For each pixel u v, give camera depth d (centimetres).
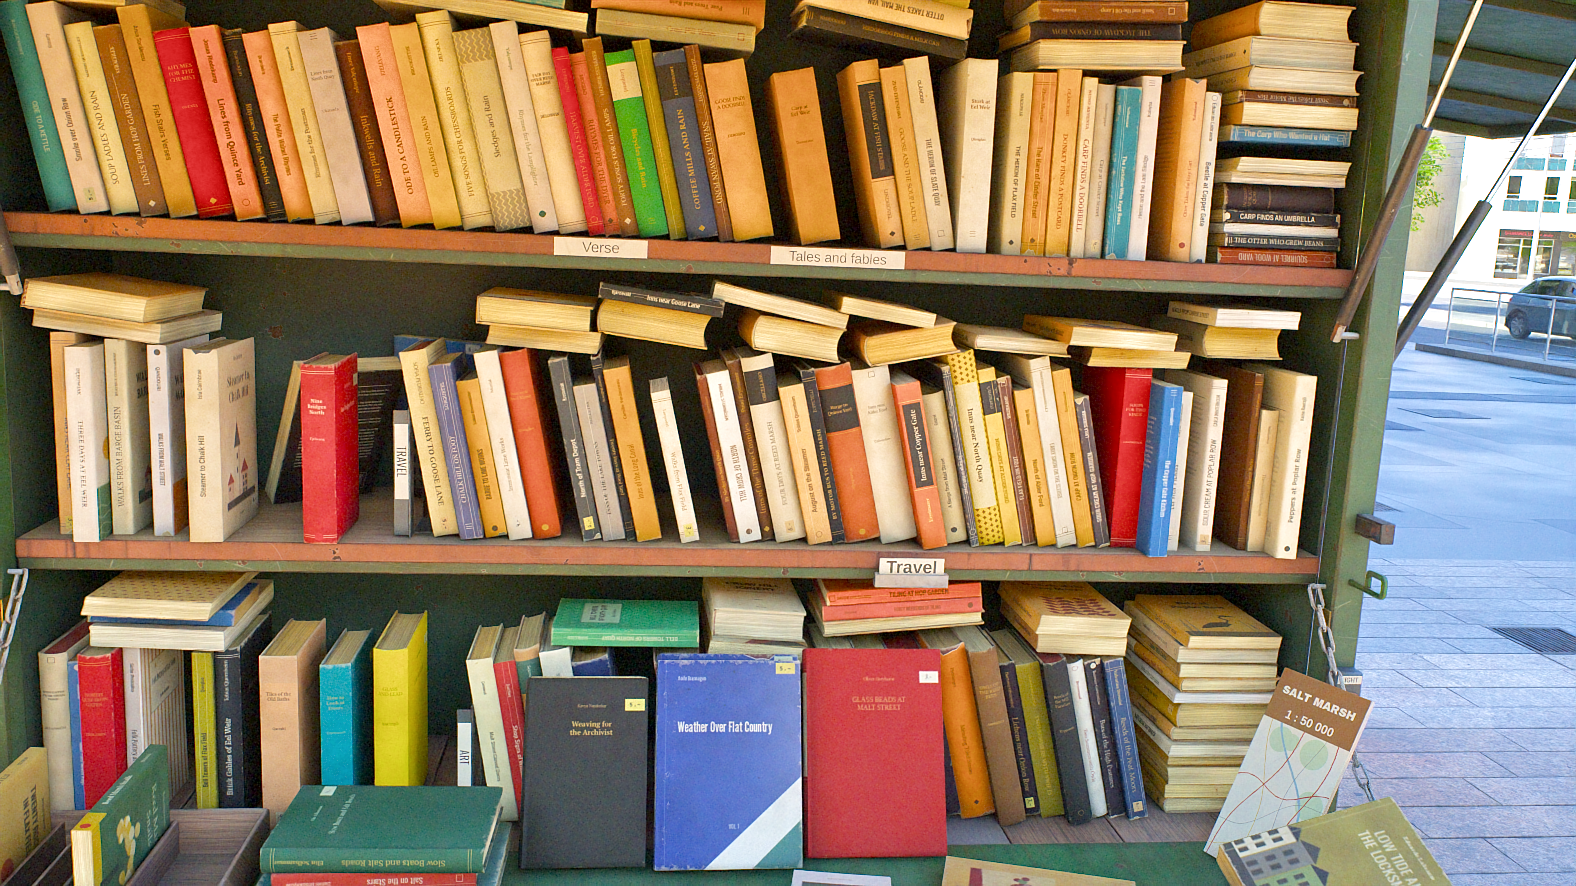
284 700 145.8
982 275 144.4
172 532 141.0
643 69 138.6
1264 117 145.6
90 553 138.2
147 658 145.9
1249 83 144.7
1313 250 157.8
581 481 145.6
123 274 161.9
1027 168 144.8
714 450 146.9
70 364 133.7
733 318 171.7
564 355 146.5
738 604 154.2
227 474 140.6
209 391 136.2
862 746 148.5
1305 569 155.0
